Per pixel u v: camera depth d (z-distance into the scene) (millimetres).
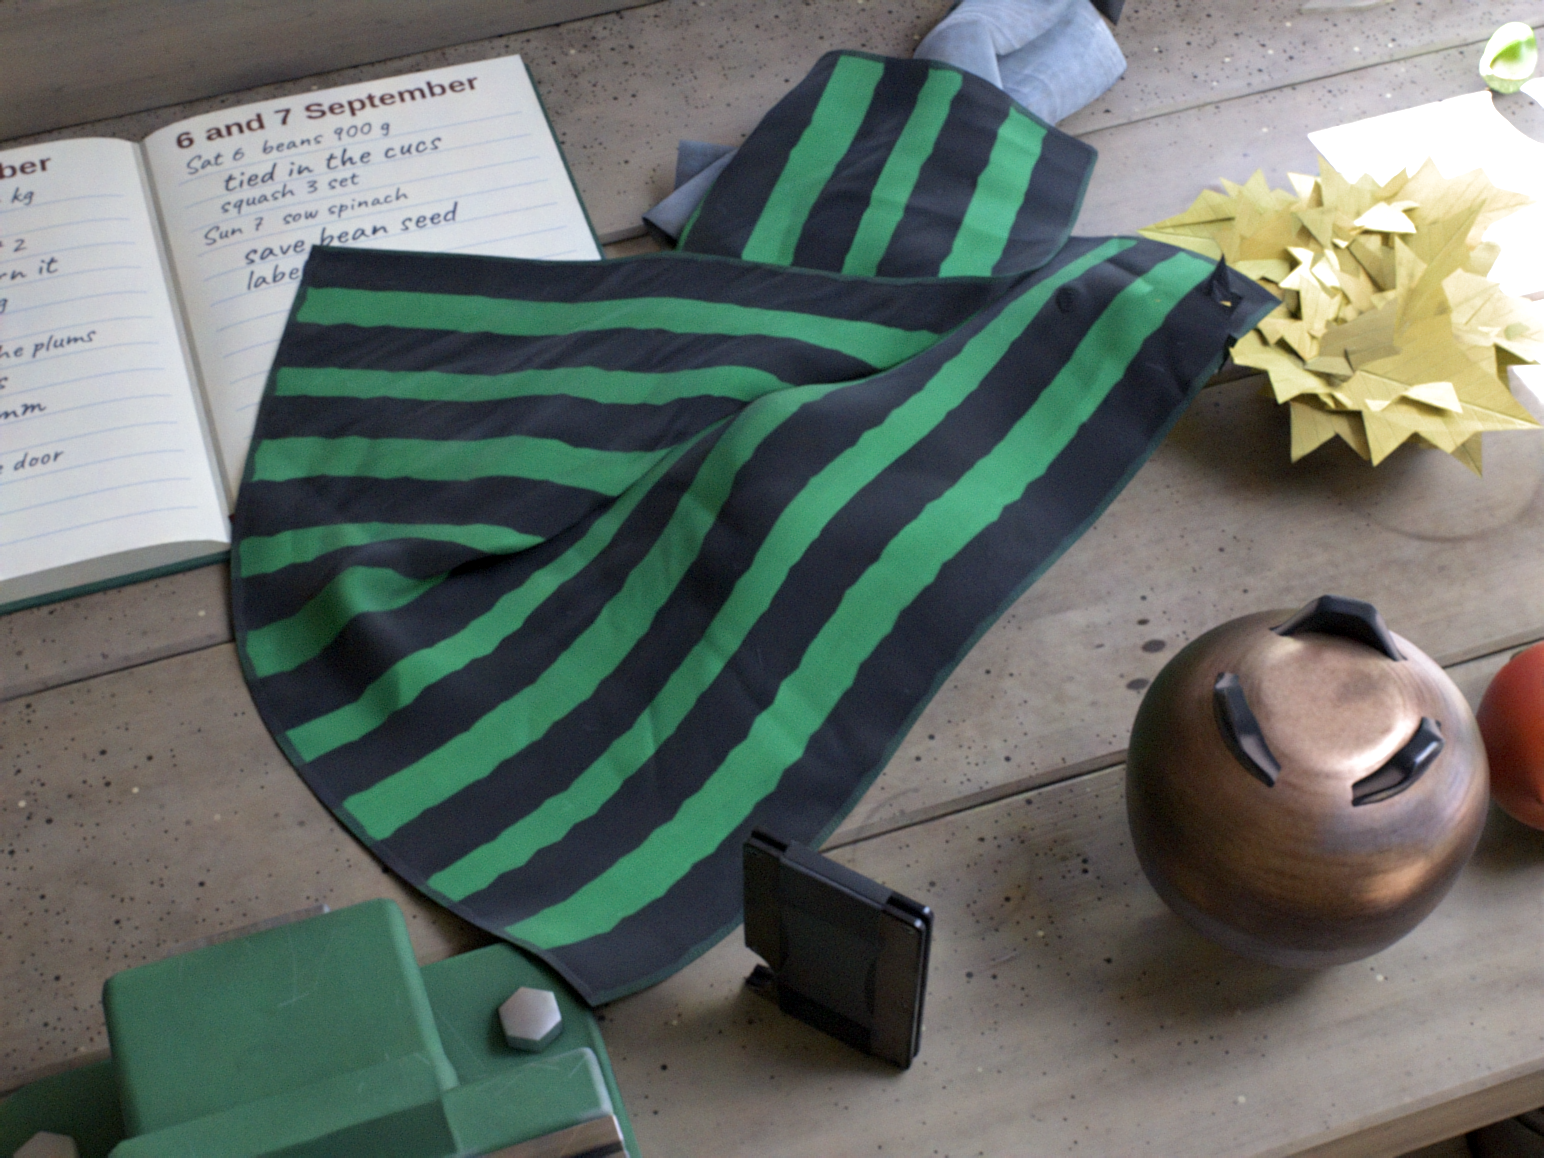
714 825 740
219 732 760
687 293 851
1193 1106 687
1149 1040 699
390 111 922
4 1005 700
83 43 903
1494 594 802
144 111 938
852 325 839
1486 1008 707
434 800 743
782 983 687
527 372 832
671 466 802
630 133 935
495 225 886
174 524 795
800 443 779
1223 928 667
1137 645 787
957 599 768
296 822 740
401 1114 547
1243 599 799
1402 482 831
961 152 873
